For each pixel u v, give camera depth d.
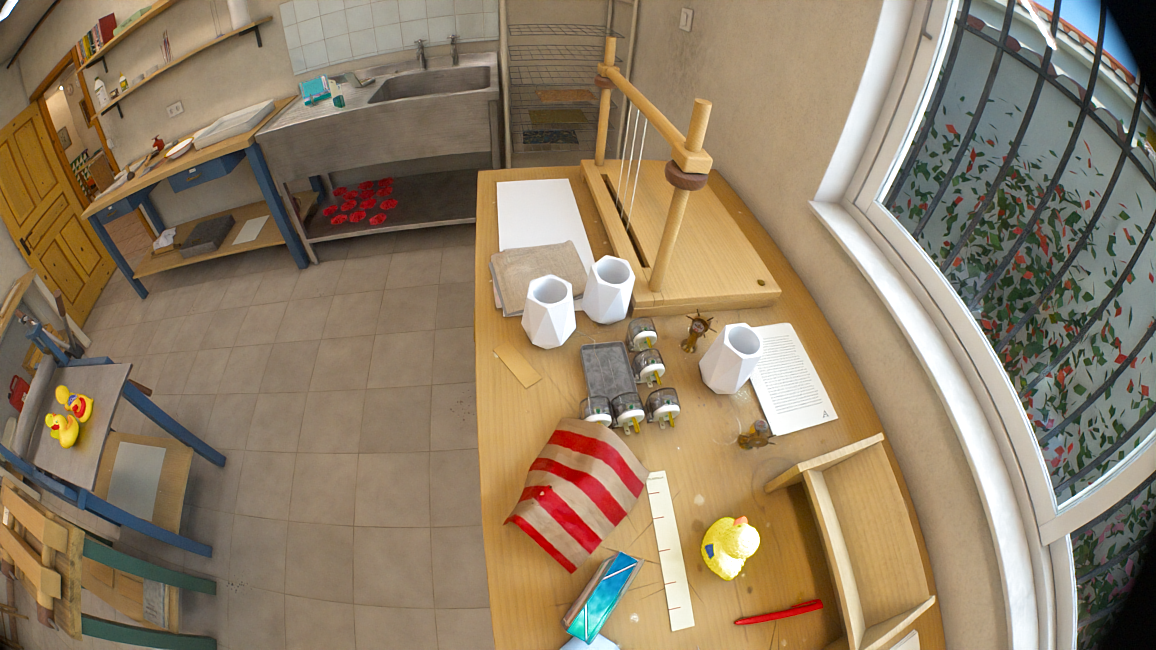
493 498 0.471
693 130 0.424
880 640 0.236
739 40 0.778
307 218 2.379
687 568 0.410
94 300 1.822
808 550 0.407
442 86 1.835
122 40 0.879
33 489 0.704
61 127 2.376
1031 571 0.158
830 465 0.433
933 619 0.279
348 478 1.303
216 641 0.750
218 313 1.805
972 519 0.290
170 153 1.354
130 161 1.554
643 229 0.760
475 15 1.617
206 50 1.283
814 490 0.378
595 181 0.875
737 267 0.700
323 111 1.451
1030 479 0.229
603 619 0.276
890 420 0.509
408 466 1.358
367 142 1.546
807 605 0.350
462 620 1.011
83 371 0.609
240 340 1.689
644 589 0.395
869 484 0.396
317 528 1.159
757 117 0.807
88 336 1.607
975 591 0.232
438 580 1.095
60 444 0.440
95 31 0.615
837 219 0.642
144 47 1.026
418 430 1.456
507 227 0.818
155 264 1.795
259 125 1.436
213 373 1.544
